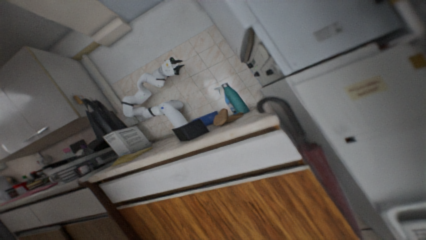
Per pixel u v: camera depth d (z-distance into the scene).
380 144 0.402
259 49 0.506
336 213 0.457
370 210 0.497
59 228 0.802
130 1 0.873
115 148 0.835
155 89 1.099
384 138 0.397
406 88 0.364
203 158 0.527
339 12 0.374
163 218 0.637
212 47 0.939
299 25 0.399
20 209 0.837
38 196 0.720
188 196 0.580
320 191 0.454
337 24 0.379
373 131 0.399
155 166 0.639
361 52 0.377
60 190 0.667
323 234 0.482
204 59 0.967
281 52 0.423
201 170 0.540
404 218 0.436
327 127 0.424
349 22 0.373
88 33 0.986
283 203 0.492
